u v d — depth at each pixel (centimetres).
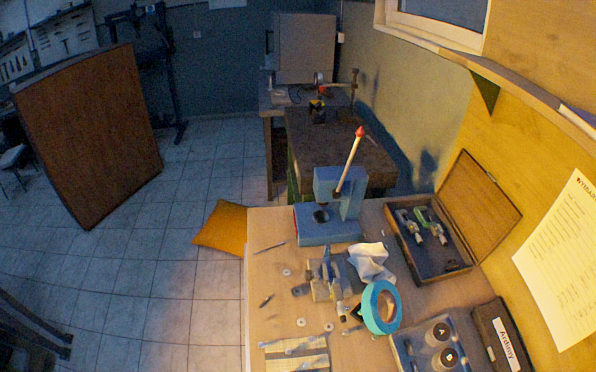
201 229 175.2
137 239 178.6
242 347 121.9
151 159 224.0
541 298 35.5
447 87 76.9
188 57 276.6
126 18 202.2
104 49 154.4
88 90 146.2
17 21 185.2
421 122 97.4
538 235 39.7
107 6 216.7
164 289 147.9
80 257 159.6
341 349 47.5
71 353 100.9
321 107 142.1
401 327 50.1
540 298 35.8
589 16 17.1
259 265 65.6
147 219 195.2
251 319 53.8
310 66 190.4
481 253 57.2
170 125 295.0
